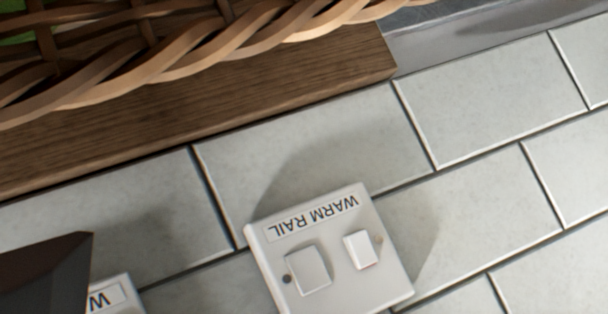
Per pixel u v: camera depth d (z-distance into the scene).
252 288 0.666
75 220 0.630
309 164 0.723
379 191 0.741
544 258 0.785
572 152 0.841
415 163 0.765
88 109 0.651
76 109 0.647
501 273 0.761
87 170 0.643
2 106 0.373
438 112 0.794
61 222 0.626
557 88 0.862
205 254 0.660
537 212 0.799
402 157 0.761
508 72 0.844
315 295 0.671
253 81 0.715
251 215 0.687
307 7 0.440
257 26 0.430
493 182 0.790
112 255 0.632
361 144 0.749
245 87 0.710
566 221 0.809
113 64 0.395
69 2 0.401
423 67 0.817
